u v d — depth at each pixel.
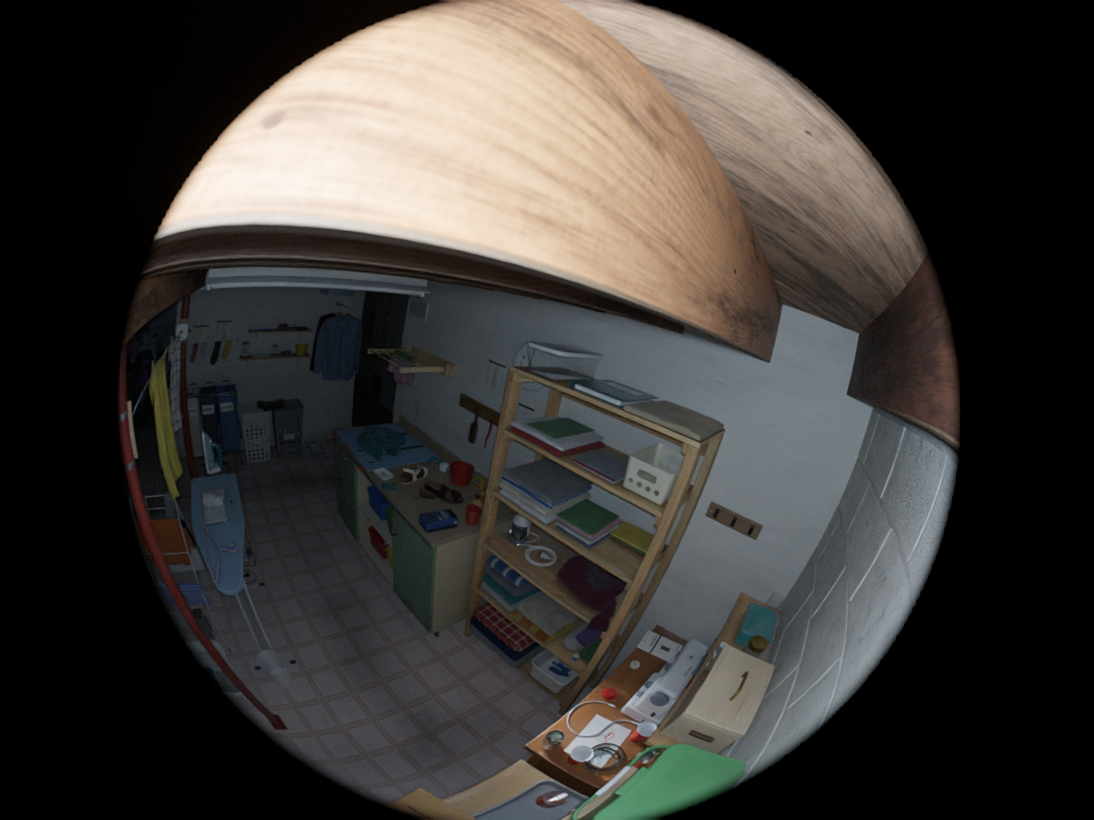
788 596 1.139
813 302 0.910
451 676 1.768
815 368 1.111
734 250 0.491
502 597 1.835
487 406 2.320
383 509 2.363
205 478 1.455
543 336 1.989
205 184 0.059
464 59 0.112
